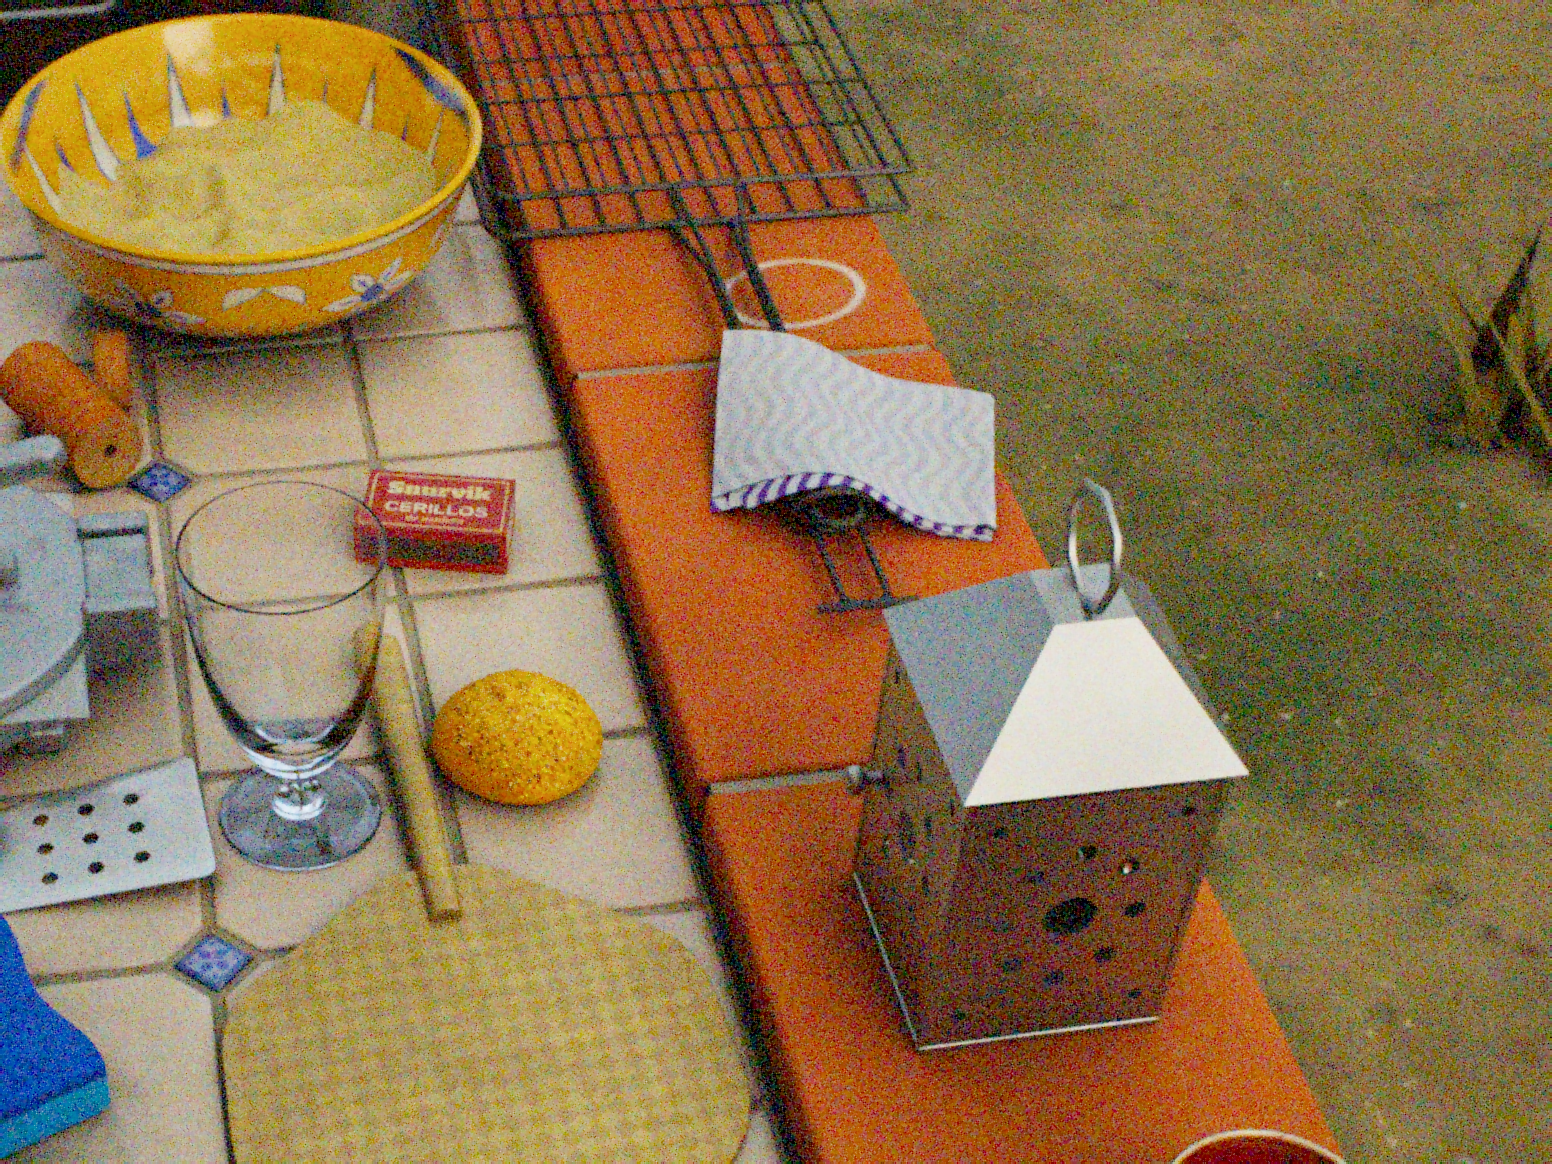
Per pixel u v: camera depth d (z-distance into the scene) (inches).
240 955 39.95
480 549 46.40
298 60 54.81
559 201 53.78
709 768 41.54
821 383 47.84
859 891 39.46
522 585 46.74
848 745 42.02
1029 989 36.63
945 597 35.01
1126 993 37.14
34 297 53.01
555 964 39.57
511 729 41.84
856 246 53.02
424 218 49.22
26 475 41.86
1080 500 33.25
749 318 50.97
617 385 49.19
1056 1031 37.49
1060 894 35.14
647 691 45.32
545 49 58.81
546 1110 37.59
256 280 48.17
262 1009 38.76
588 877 41.35
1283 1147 32.71
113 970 39.76
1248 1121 36.53
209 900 40.89
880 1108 36.55
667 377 49.42
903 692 35.87
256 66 54.95
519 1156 37.00
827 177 53.04
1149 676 33.38
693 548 45.63
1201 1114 36.61
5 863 41.11
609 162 55.20
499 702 42.24
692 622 44.16
